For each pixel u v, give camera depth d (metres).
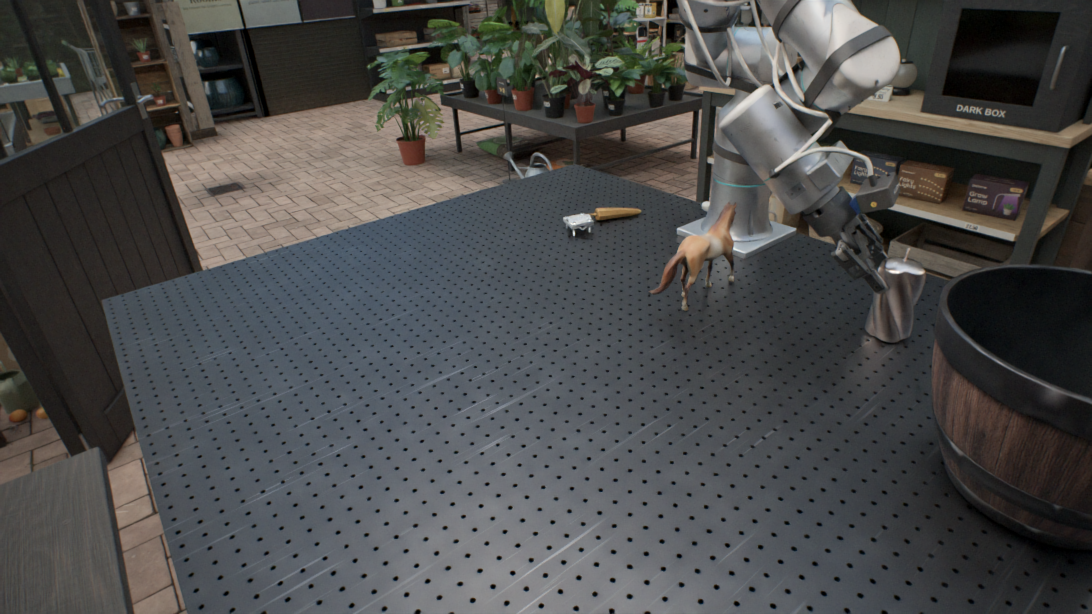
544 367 0.977
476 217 1.573
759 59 1.154
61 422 1.900
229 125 6.787
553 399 0.905
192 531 0.715
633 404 0.886
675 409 0.871
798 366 0.947
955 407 0.643
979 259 2.560
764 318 1.075
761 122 0.923
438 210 1.631
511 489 0.753
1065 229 2.346
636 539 0.679
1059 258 2.426
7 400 2.261
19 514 0.636
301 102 7.244
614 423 0.851
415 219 1.581
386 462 0.804
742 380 0.923
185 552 0.689
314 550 0.685
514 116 4.319
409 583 0.643
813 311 1.088
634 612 0.602
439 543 0.687
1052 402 0.536
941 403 0.673
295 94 7.170
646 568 0.646
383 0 7.054
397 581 0.645
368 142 5.753
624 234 1.431
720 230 1.113
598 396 0.906
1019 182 2.213
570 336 1.054
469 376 0.965
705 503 0.719
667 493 0.735
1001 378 0.570
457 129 5.172
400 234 1.496
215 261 3.484
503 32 4.281
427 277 1.281
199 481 0.787
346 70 7.431
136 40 5.628
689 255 1.063
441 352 1.029
